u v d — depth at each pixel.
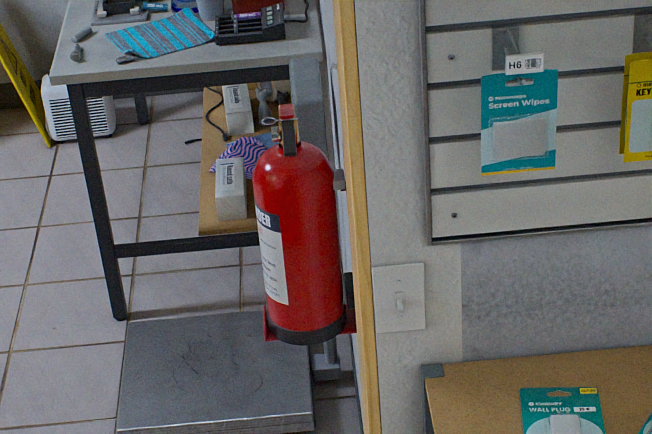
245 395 3.052
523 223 1.692
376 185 1.669
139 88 3.101
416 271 1.740
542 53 1.424
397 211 1.693
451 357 1.832
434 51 1.550
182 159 4.179
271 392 3.055
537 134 1.509
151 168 4.145
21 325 3.484
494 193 1.665
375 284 1.748
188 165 4.144
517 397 1.757
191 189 4.017
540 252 1.741
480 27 1.543
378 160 1.649
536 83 1.479
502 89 1.480
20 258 3.760
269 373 3.114
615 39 1.555
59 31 4.424
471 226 1.690
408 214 1.696
